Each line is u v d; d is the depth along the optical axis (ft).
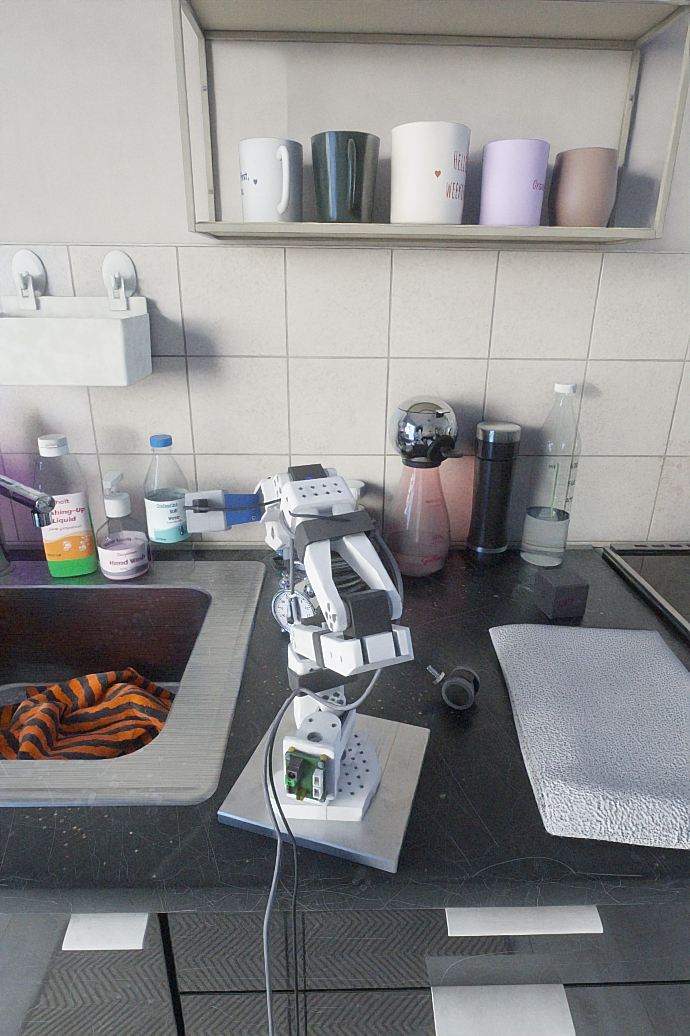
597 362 3.007
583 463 3.201
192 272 2.808
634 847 1.581
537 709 2.001
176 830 1.616
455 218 2.398
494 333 2.943
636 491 3.267
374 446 3.138
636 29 2.398
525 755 1.866
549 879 1.514
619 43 2.511
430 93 2.590
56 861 1.524
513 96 2.601
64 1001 1.747
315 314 2.891
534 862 1.538
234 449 3.125
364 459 3.162
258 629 2.555
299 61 2.536
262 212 2.436
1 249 2.750
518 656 2.286
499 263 2.826
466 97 2.598
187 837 1.596
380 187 2.719
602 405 3.088
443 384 3.029
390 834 1.563
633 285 2.876
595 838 1.564
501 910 1.576
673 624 2.599
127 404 3.026
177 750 1.882
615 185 2.469
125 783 1.755
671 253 2.833
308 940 1.702
